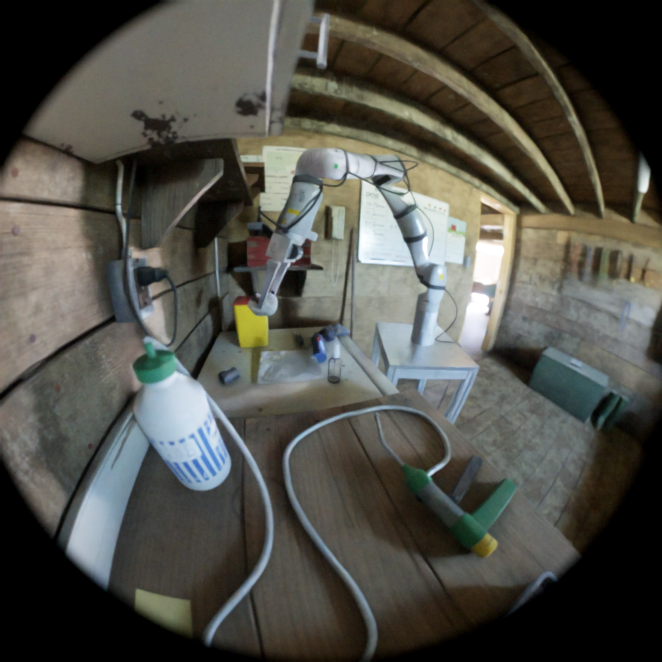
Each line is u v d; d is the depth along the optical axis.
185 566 0.078
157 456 0.212
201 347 0.661
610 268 0.733
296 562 0.116
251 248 1.006
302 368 0.605
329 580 0.096
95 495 0.077
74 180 0.096
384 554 0.123
